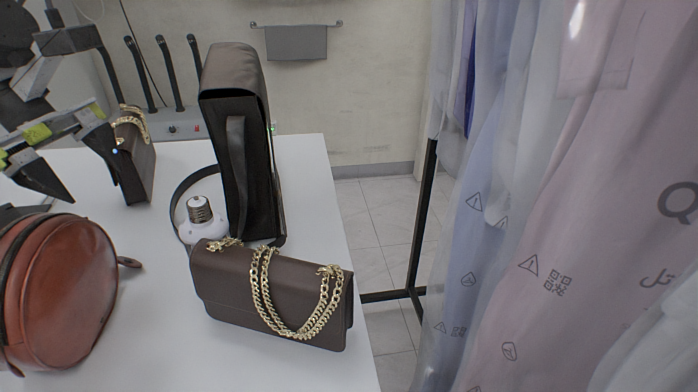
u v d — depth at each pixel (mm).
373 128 2316
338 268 517
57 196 439
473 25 565
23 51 382
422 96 2249
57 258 493
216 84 588
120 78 1891
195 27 1820
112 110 1975
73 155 1013
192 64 1916
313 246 766
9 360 454
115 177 806
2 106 415
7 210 770
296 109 2158
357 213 2220
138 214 828
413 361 1499
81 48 381
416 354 1524
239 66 650
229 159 657
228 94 819
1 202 846
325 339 572
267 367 561
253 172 685
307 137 1124
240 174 625
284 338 599
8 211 768
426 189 1295
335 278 512
